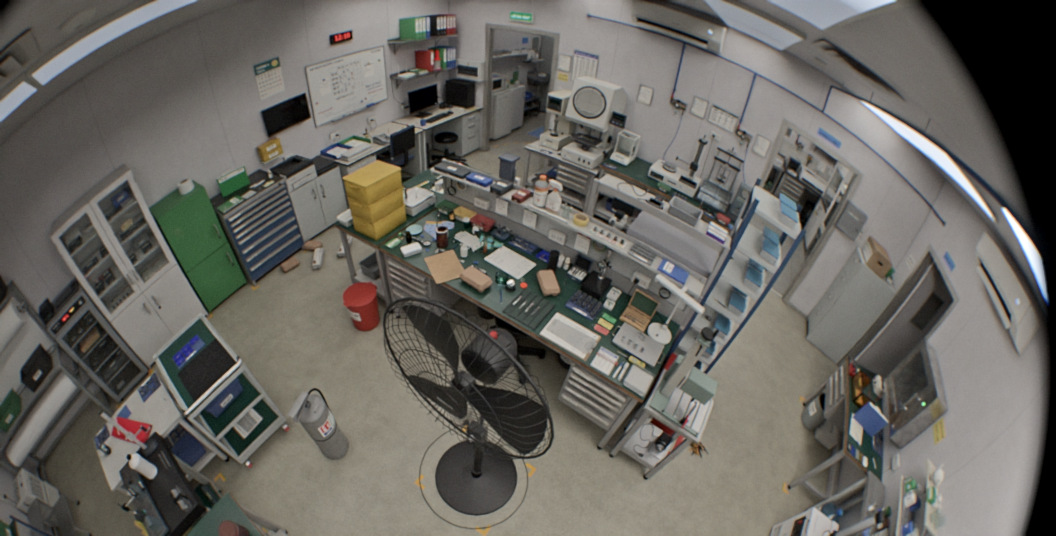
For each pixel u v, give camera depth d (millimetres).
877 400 2009
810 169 4410
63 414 2479
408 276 2794
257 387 2311
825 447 2627
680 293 1958
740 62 2268
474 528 2422
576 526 2422
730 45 2195
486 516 2474
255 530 1620
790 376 3112
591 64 3405
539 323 2361
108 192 1878
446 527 2429
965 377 851
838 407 2222
